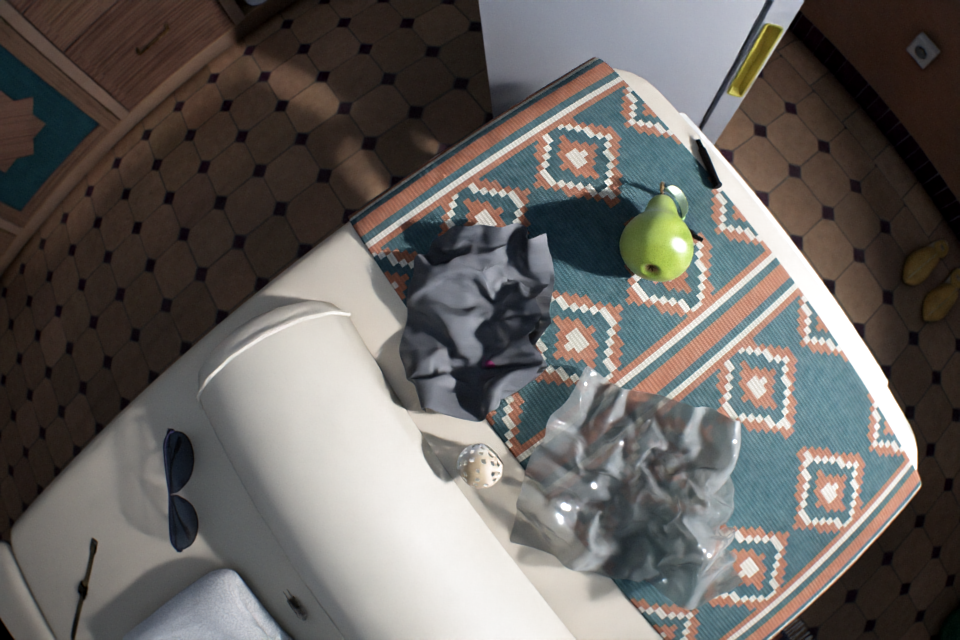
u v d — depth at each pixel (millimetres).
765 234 583
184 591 459
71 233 1364
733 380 547
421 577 419
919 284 1300
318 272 577
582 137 607
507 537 516
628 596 498
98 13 953
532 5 724
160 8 1105
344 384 482
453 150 608
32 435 1214
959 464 1180
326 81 1448
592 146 605
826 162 1380
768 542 507
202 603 441
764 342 555
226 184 1382
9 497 1159
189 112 1443
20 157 1060
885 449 524
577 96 615
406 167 1381
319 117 1420
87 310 1307
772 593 492
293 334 478
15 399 1239
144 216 1369
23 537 493
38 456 1199
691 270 573
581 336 559
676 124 613
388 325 564
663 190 593
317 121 1417
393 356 557
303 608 495
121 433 536
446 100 1423
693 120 961
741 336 557
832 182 1366
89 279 1328
